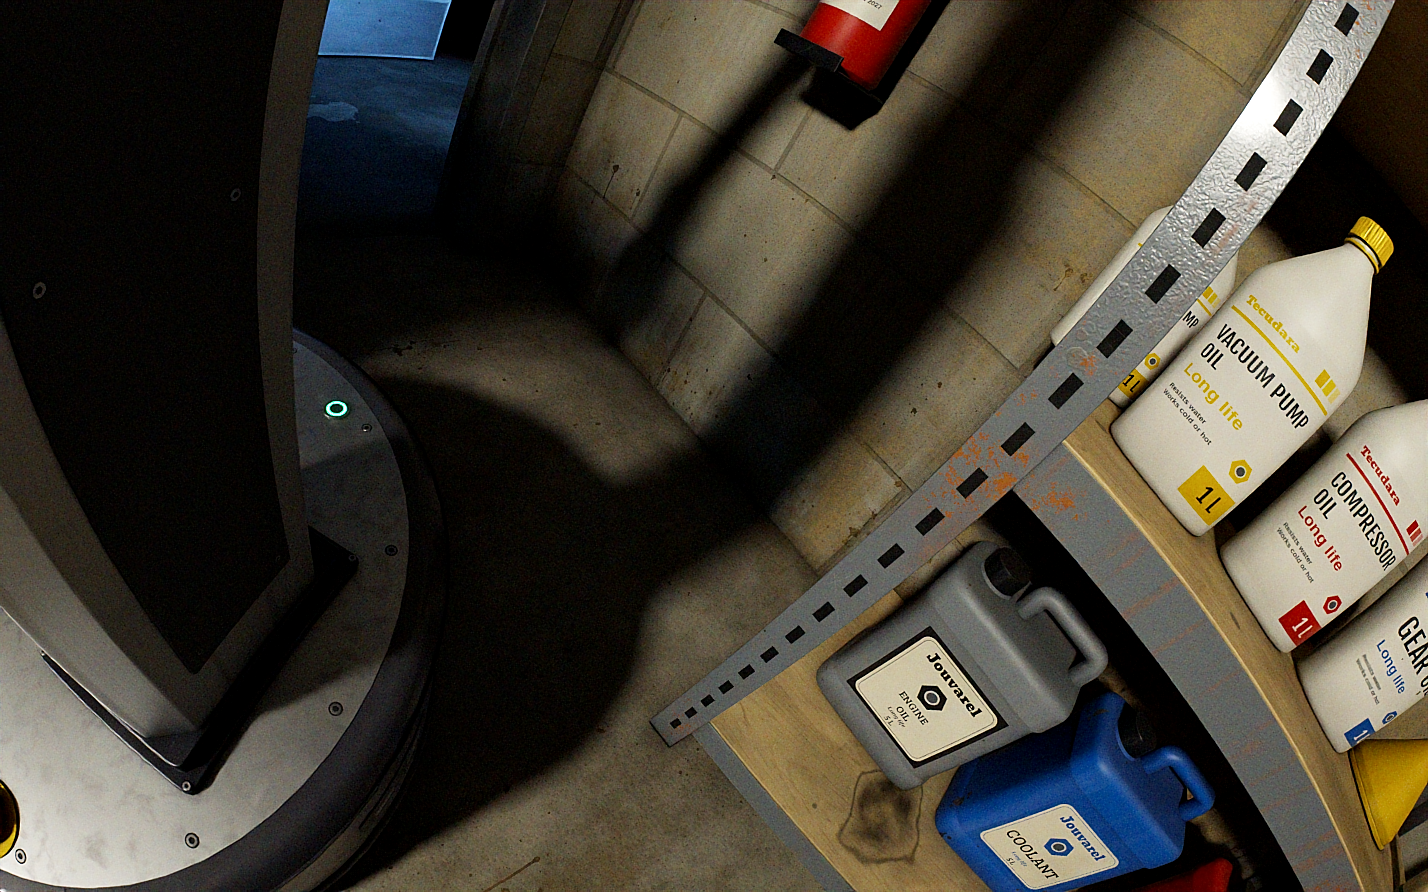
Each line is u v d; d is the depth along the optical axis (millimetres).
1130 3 372
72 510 94
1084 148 478
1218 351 259
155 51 61
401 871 381
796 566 883
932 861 498
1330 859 145
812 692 603
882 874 469
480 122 933
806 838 475
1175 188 422
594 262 1067
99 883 121
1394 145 184
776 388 858
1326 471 232
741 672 470
